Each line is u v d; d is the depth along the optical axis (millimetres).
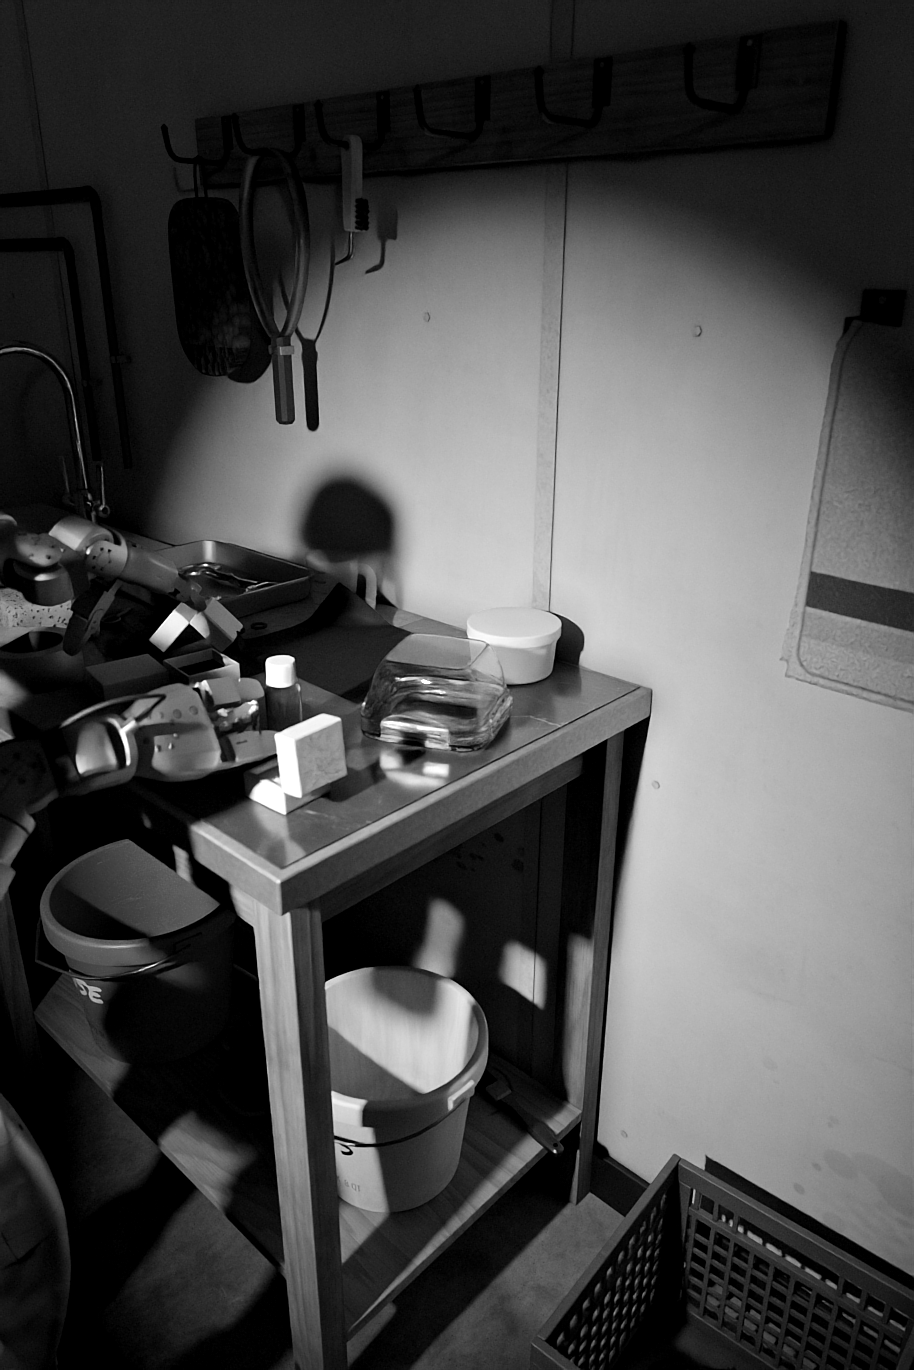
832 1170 1271
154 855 1118
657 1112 1461
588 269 1146
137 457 1945
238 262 1446
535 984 1569
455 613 1457
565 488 1256
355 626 1455
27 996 1683
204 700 939
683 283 1071
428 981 1445
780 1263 1260
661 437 1142
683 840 1286
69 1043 1632
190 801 985
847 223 942
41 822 2366
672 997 1376
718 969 1306
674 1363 1349
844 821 1120
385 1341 1385
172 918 1756
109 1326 1404
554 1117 1491
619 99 1041
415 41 1221
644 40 1026
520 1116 1476
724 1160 1396
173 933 1469
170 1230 1543
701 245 1046
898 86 881
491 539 1367
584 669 1301
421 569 1480
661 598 1204
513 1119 1488
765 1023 1278
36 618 1340
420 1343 1382
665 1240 1366
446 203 1258
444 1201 1358
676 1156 1329
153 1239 1529
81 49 1695
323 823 947
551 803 1431
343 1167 1314
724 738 1199
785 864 1190
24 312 2092
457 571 1429
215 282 1487
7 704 1205
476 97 1158
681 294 1076
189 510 1870
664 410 1130
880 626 906
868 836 1105
